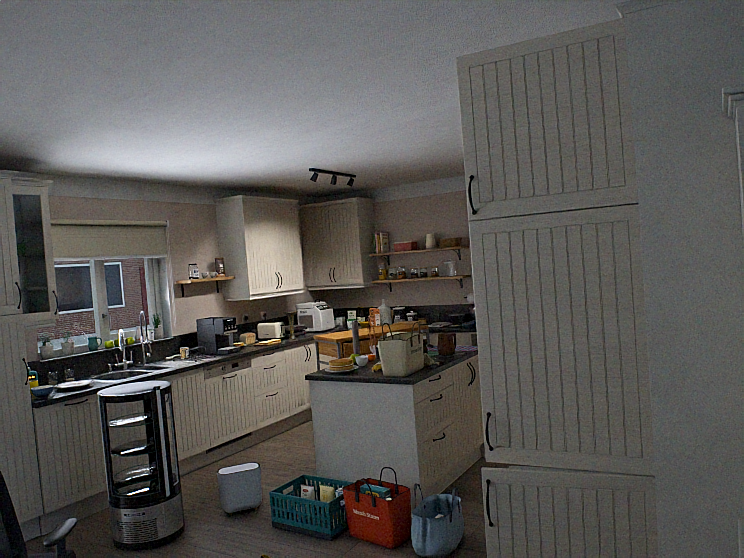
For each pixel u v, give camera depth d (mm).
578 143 2002
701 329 1835
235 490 4067
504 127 2120
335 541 3580
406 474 3837
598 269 1997
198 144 4082
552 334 2082
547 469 2121
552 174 2050
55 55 2288
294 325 6708
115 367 5080
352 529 3609
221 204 6164
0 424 3707
